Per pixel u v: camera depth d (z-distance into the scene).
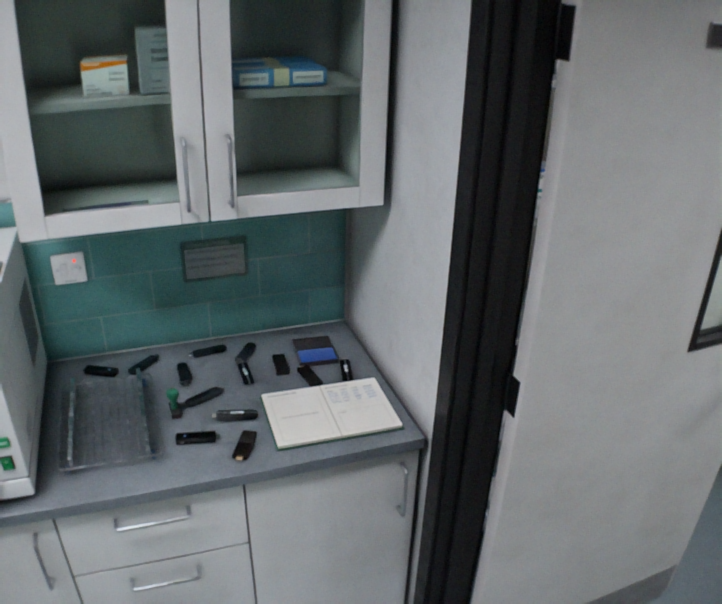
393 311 1.700
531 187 1.239
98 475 1.400
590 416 1.540
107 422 1.568
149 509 1.412
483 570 1.703
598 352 1.445
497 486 1.572
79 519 1.361
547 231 1.244
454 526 1.619
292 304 1.982
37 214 1.315
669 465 1.794
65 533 1.365
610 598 2.045
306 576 1.685
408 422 1.615
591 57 1.095
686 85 1.201
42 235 1.338
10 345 1.318
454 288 1.326
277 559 1.618
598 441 1.600
